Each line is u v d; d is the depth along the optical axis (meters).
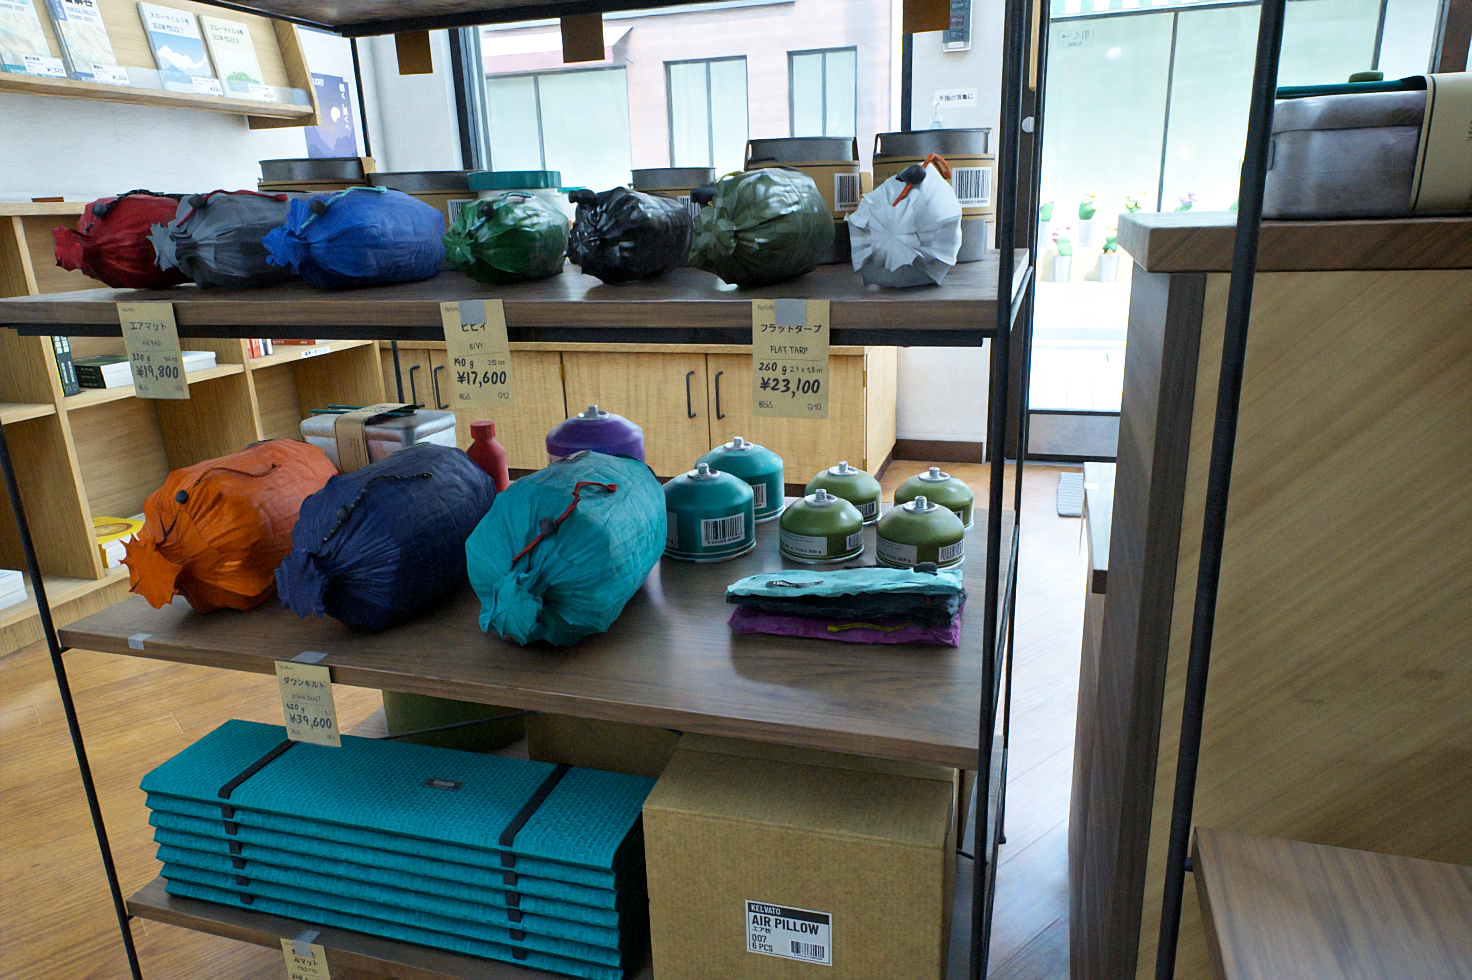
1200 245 0.511
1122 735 0.630
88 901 1.238
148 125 2.525
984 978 0.884
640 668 0.793
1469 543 0.514
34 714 1.715
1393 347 0.499
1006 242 0.558
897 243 0.604
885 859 0.738
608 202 0.740
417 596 0.876
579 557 0.796
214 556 0.893
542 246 0.830
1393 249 0.486
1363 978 0.347
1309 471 0.527
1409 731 0.549
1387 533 0.524
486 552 0.798
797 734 0.703
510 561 0.790
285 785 0.939
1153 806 0.607
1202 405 0.534
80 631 0.904
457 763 0.965
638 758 1.126
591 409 1.061
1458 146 0.491
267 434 2.936
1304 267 0.500
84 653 1.950
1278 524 0.539
